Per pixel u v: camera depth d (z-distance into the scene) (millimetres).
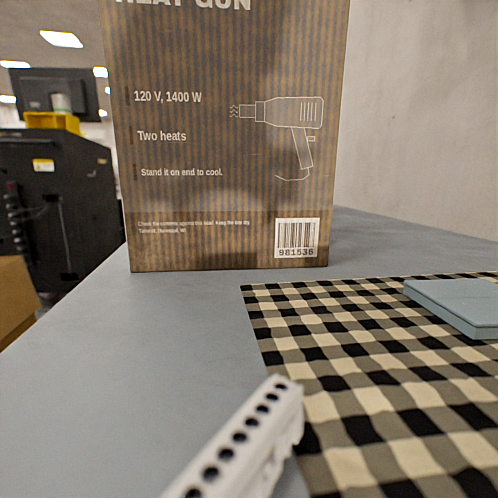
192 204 311
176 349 185
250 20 270
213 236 322
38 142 1575
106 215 2139
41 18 4970
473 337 191
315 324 213
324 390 145
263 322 215
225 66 278
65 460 114
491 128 510
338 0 272
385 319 220
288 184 313
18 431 127
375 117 840
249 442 85
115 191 2290
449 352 180
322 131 302
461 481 106
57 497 101
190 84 279
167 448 118
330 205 325
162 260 325
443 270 335
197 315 229
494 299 224
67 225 1774
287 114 294
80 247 1813
